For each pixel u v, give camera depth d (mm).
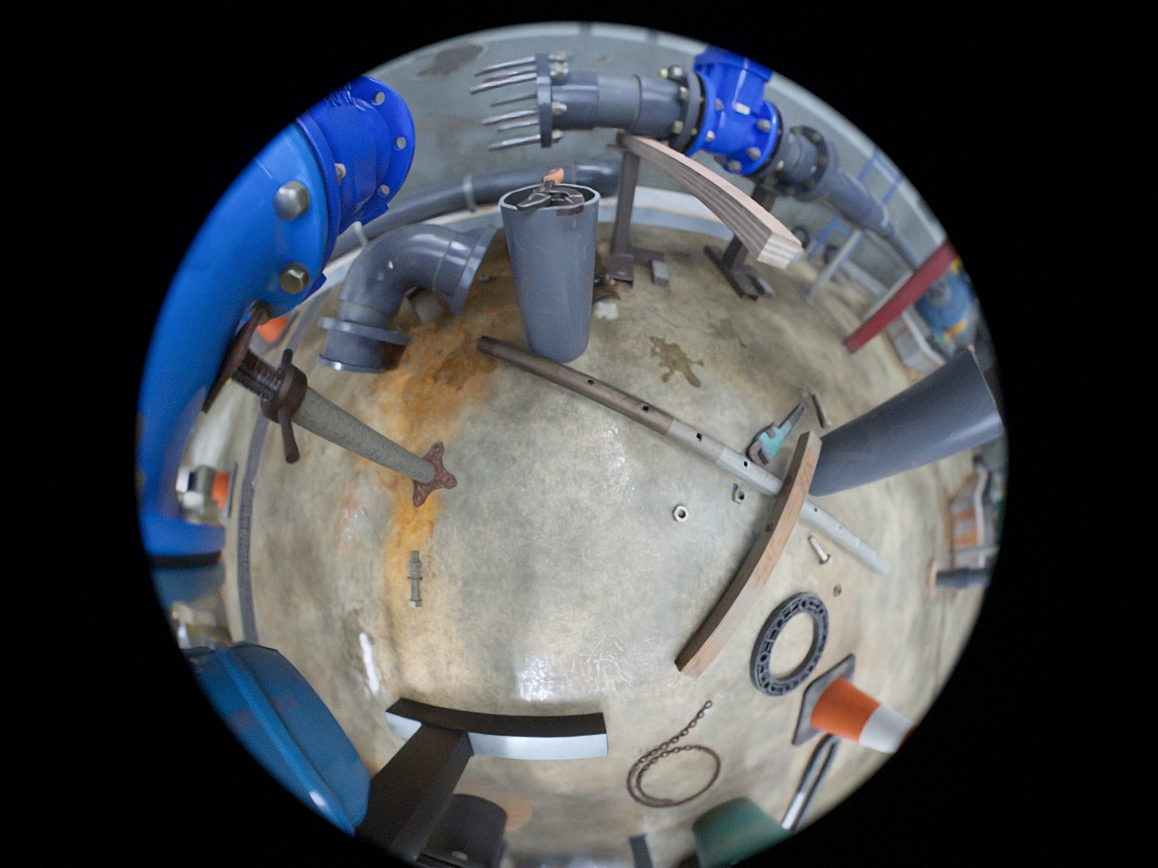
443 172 691
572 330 506
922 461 183
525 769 312
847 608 398
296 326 759
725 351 632
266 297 122
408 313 690
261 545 444
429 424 562
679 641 421
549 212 249
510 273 732
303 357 672
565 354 576
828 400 598
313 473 524
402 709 315
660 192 883
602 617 443
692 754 313
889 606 367
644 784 287
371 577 452
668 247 809
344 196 123
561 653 419
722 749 308
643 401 531
